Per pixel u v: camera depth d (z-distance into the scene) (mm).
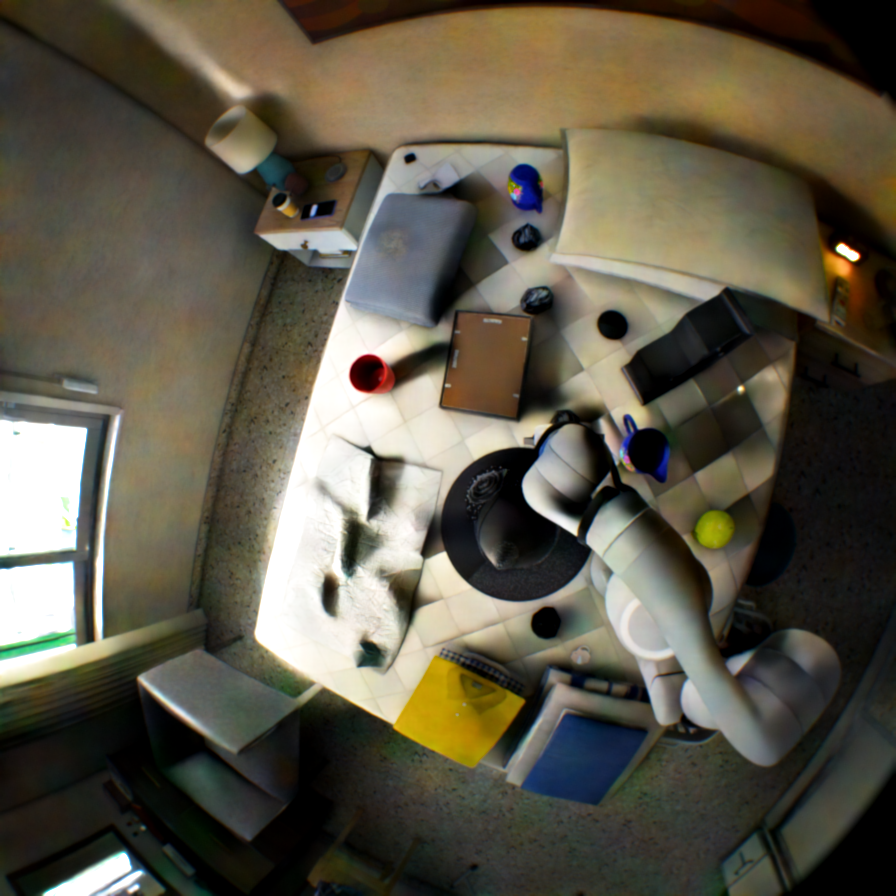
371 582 995
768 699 141
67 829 893
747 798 707
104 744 1483
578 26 442
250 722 1207
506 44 571
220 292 1722
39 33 428
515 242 868
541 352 862
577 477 336
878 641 553
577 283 828
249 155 1032
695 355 580
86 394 1250
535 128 843
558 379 842
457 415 941
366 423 1046
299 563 1106
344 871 1085
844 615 698
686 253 530
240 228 1679
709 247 499
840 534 771
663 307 733
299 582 1101
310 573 1079
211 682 1416
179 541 1908
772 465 595
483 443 909
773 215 413
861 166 266
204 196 1423
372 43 664
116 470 1465
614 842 961
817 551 823
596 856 976
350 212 1214
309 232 1272
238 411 2037
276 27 621
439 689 797
